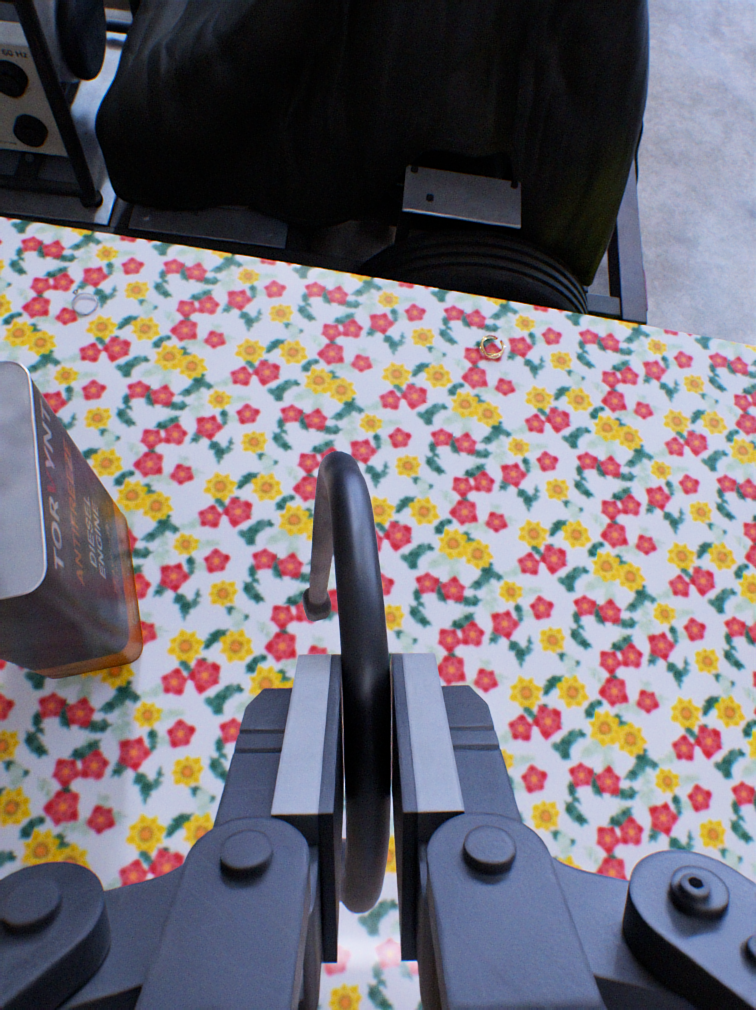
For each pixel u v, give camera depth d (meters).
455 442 0.535
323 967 0.406
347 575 0.107
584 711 0.475
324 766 0.082
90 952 0.060
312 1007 0.071
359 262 1.208
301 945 0.060
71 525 0.332
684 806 0.461
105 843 0.415
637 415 0.562
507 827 0.071
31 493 0.290
